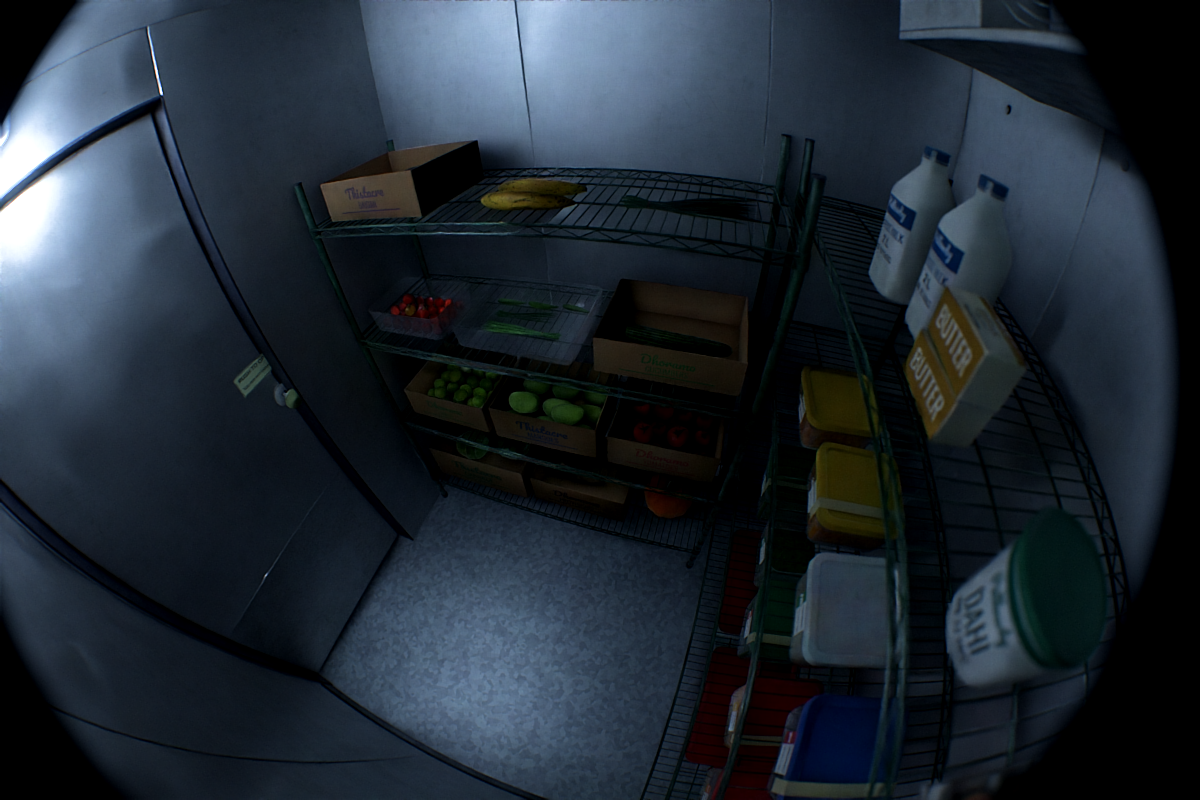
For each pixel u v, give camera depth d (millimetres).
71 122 257
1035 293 398
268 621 1045
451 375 1603
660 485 1576
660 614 1477
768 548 685
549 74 921
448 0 810
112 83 309
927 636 523
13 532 209
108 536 521
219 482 893
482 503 1951
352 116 1024
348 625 1475
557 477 1797
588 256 1302
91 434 498
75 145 298
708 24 700
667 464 1244
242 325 950
